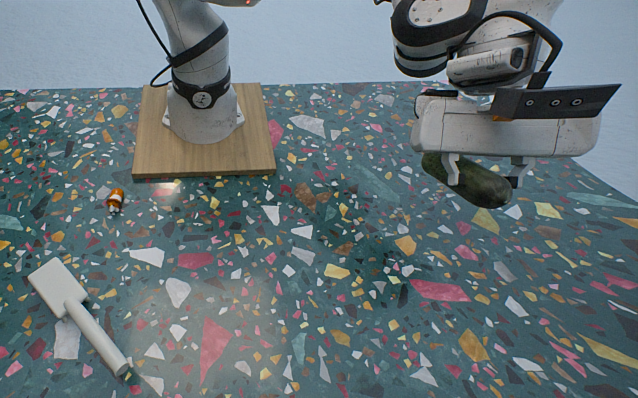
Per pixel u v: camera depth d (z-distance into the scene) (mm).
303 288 607
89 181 741
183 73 681
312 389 514
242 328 564
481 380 530
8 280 606
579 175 775
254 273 621
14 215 686
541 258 654
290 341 554
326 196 729
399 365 536
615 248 674
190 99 714
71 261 630
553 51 431
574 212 717
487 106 504
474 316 584
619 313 606
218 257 639
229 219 689
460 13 502
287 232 674
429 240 670
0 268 619
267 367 531
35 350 540
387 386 518
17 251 640
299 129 851
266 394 509
